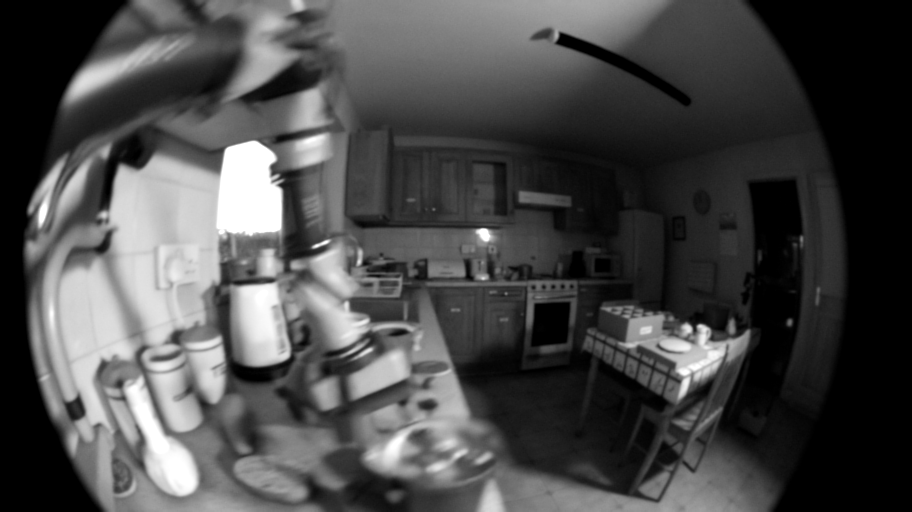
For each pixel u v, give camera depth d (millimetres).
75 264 99
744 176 1324
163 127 289
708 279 2080
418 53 1447
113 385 124
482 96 2042
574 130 2493
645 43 843
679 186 2544
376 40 1268
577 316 2690
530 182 2828
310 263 218
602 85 1526
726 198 1721
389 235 3070
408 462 197
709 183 1972
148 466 105
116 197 208
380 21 1082
